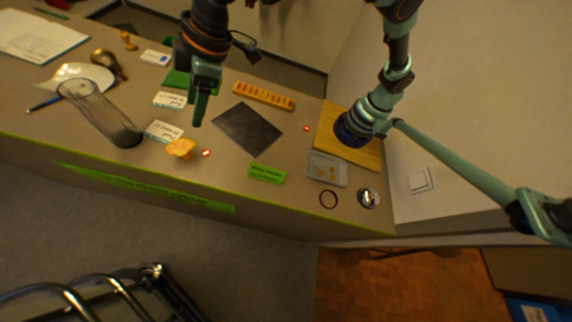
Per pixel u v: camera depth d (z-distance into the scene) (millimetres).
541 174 340
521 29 439
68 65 579
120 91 619
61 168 746
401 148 716
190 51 242
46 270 990
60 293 473
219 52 251
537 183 342
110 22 2027
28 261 990
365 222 611
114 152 519
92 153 503
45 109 529
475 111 487
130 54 709
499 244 477
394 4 280
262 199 561
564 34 365
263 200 561
